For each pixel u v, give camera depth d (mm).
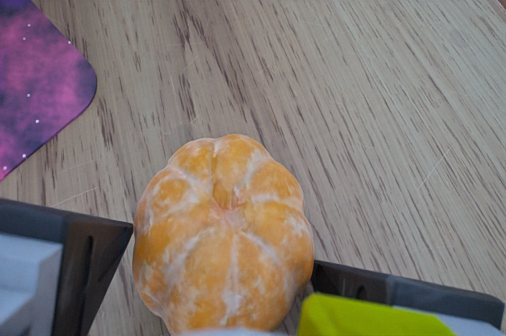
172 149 158
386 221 149
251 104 171
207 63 180
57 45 178
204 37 188
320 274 117
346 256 142
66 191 147
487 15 208
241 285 97
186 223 100
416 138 168
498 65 191
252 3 201
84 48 180
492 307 74
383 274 77
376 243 145
